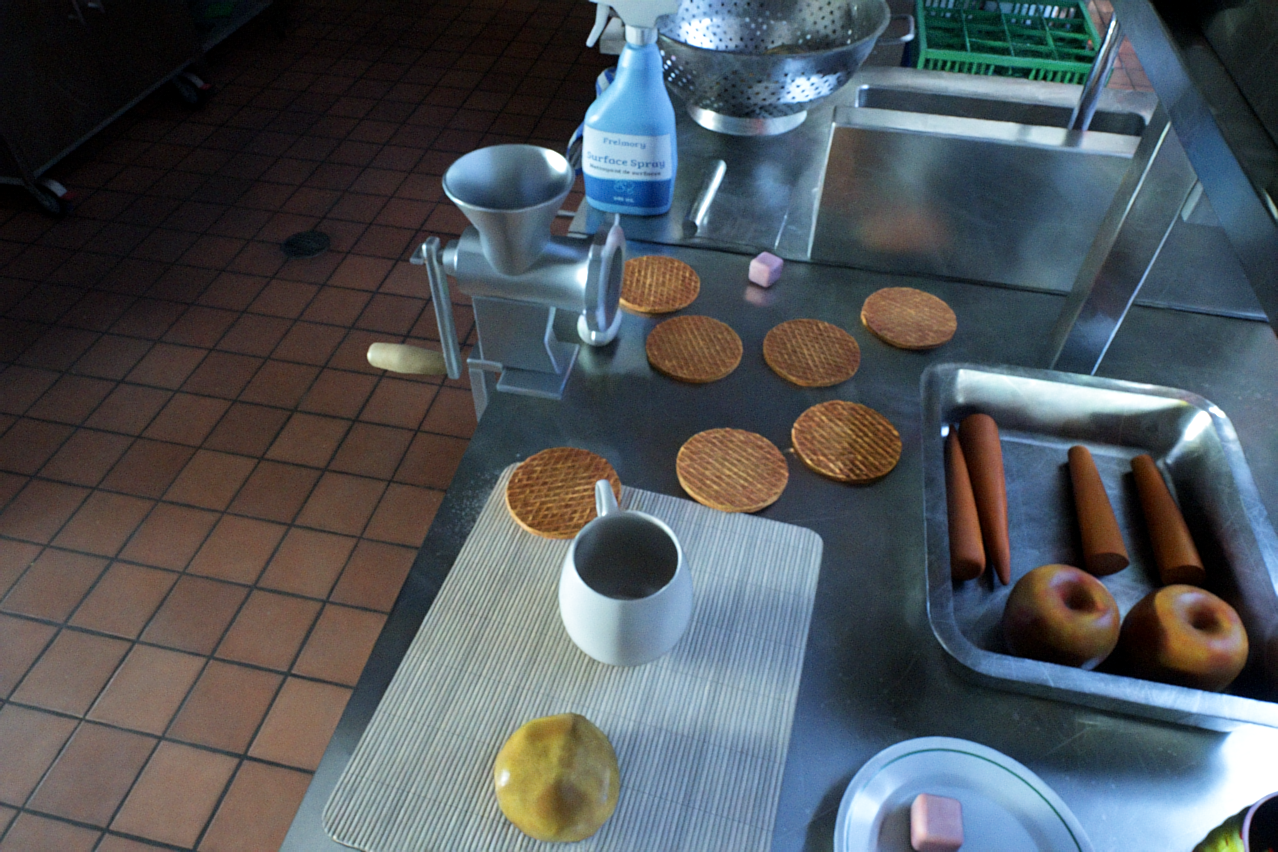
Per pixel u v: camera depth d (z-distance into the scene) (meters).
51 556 1.780
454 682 0.621
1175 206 0.684
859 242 0.974
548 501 0.731
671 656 0.638
